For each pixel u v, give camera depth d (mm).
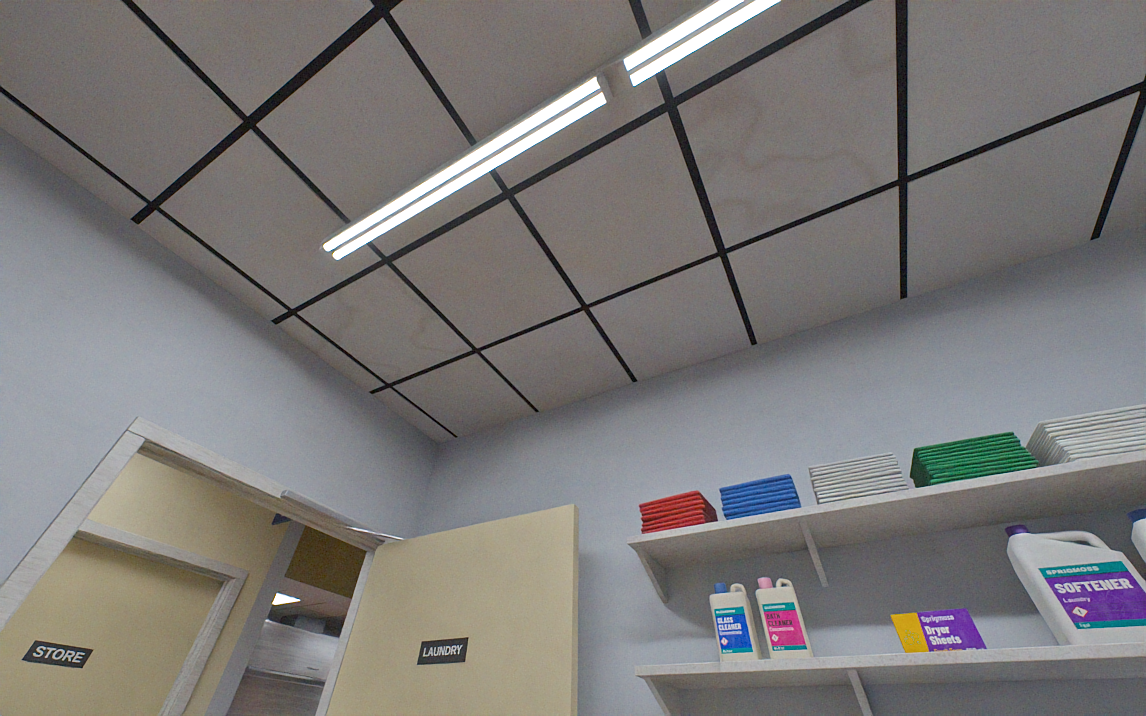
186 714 2443
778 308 1974
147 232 1797
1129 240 1616
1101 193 1542
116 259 1681
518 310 2036
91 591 2325
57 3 1250
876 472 1355
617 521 1958
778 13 1209
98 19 1274
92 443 1467
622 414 2302
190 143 1527
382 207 1626
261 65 1345
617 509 1993
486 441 2700
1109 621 984
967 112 1372
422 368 2364
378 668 1832
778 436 1828
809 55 1277
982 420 1512
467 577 1879
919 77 1308
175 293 1822
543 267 1855
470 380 2424
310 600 6042
